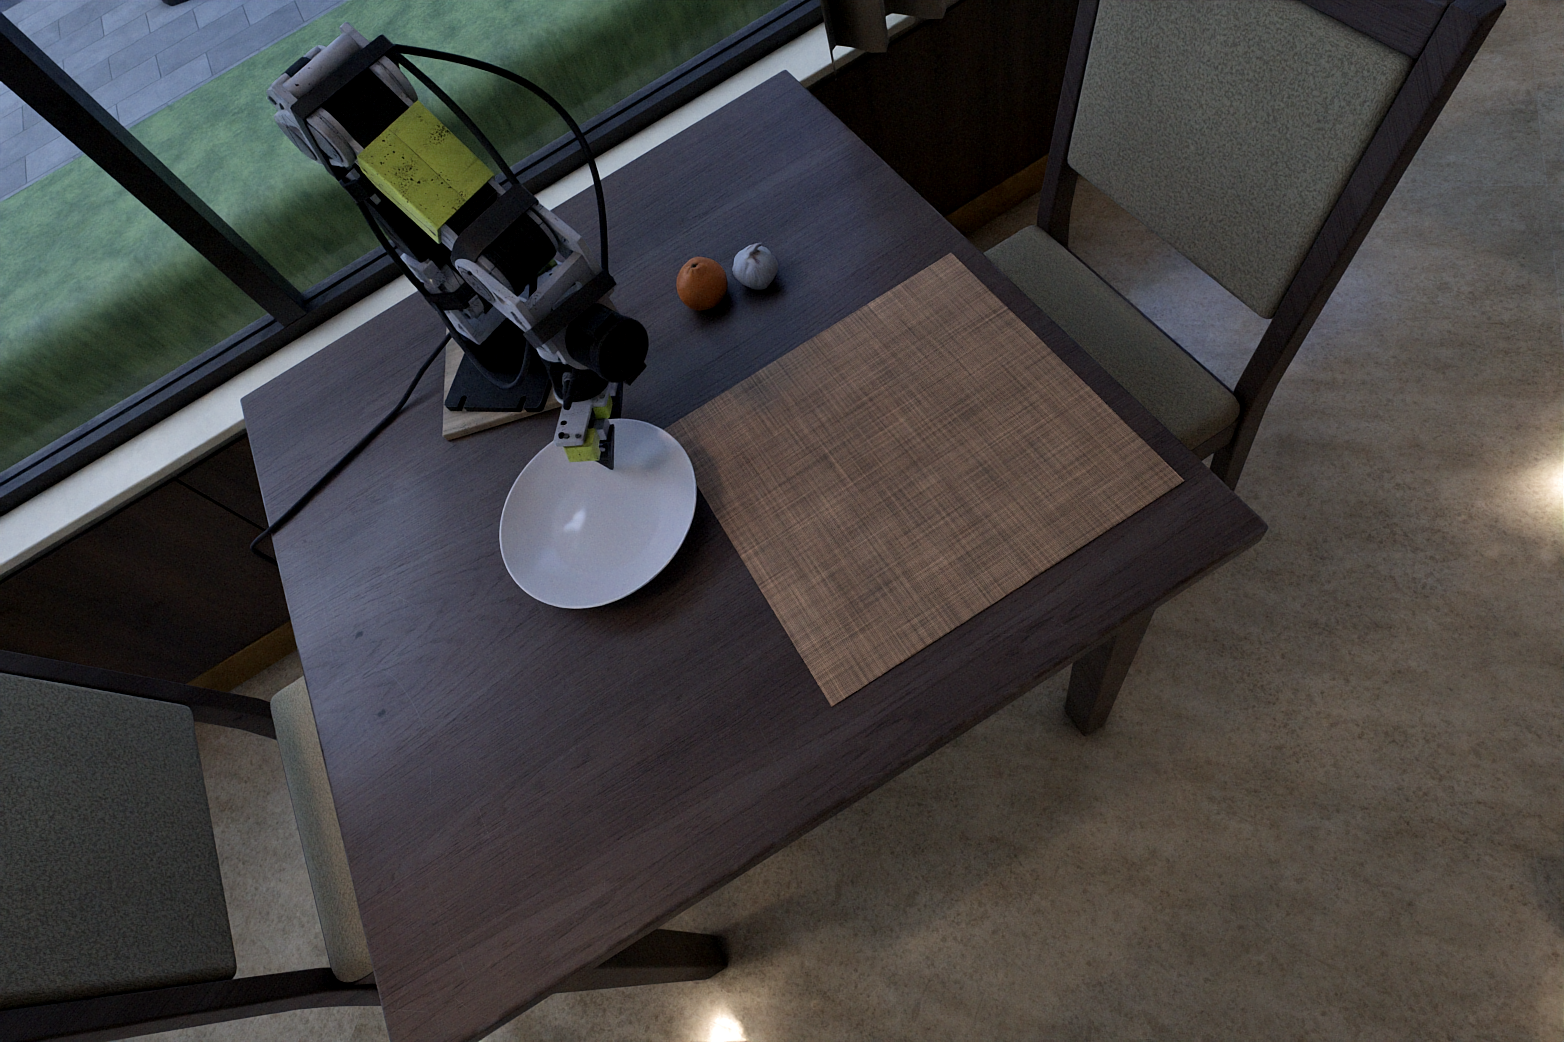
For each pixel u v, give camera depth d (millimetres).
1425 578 1343
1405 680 1285
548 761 759
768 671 747
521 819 741
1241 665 1352
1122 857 1272
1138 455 751
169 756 1035
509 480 917
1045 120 1742
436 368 1025
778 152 1049
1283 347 980
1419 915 1154
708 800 708
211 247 1239
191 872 961
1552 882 1136
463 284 836
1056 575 722
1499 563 1327
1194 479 730
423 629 857
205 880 969
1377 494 1420
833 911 1336
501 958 691
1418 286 1571
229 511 1479
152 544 1451
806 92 1088
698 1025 1309
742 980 1323
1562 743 1202
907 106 1543
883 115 1532
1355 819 1221
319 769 1149
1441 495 1394
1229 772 1288
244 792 1700
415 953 710
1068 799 1326
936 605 735
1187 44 902
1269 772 1274
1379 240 1634
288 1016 1472
